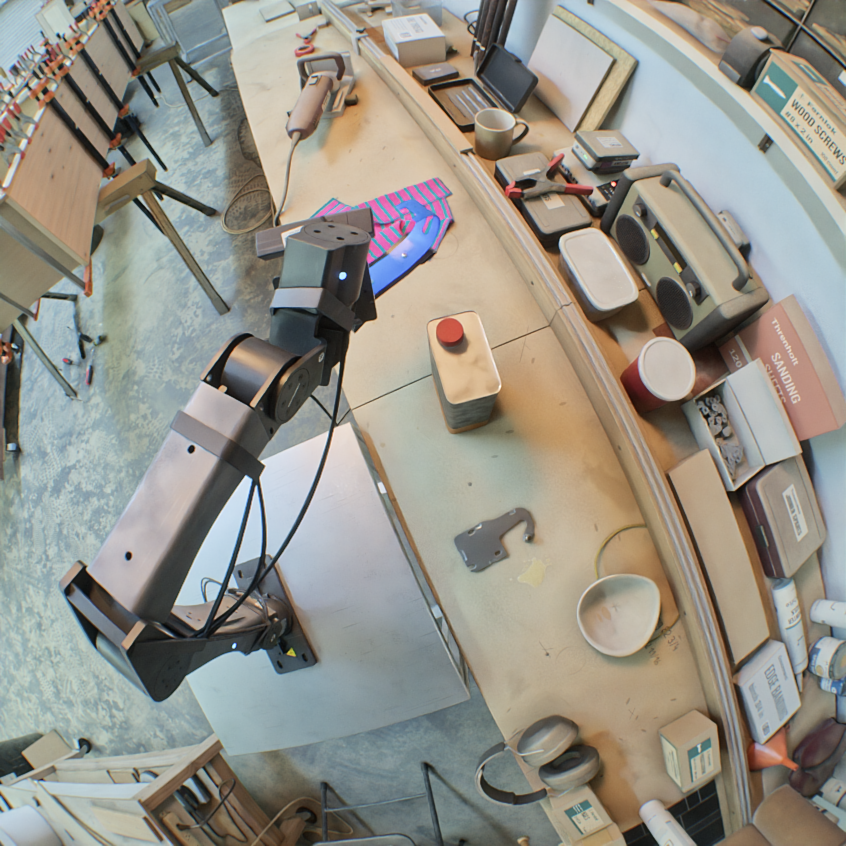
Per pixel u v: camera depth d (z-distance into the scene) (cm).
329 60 80.9
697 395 69.1
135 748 137.2
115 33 97.5
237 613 46.3
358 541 66.9
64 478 162.2
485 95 84.4
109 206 112.0
